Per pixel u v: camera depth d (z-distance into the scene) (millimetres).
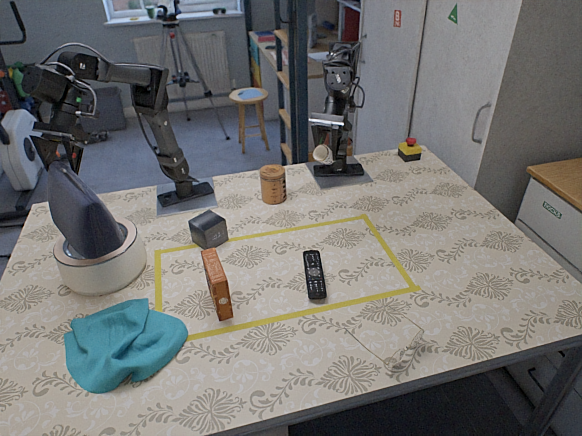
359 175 1588
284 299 1105
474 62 1504
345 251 1253
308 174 1620
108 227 970
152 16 3891
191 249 1277
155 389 904
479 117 1529
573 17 1272
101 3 3730
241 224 1373
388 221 1367
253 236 1320
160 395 892
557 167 1503
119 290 1145
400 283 1141
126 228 1191
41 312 1087
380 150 2360
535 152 1548
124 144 3829
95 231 950
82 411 867
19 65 3558
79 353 981
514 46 1277
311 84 3006
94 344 994
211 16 3988
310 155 2777
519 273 1161
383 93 2200
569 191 1376
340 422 1476
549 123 1486
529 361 1688
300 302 1095
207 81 4279
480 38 1451
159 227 1370
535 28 1261
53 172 1004
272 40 3745
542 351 1019
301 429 1460
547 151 1560
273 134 3922
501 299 1086
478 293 1105
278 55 2745
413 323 992
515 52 1290
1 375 939
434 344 980
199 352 978
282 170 1427
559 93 1422
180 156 1379
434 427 1453
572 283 1125
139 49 3951
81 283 1097
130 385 913
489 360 948
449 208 1417
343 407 919
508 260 1204
